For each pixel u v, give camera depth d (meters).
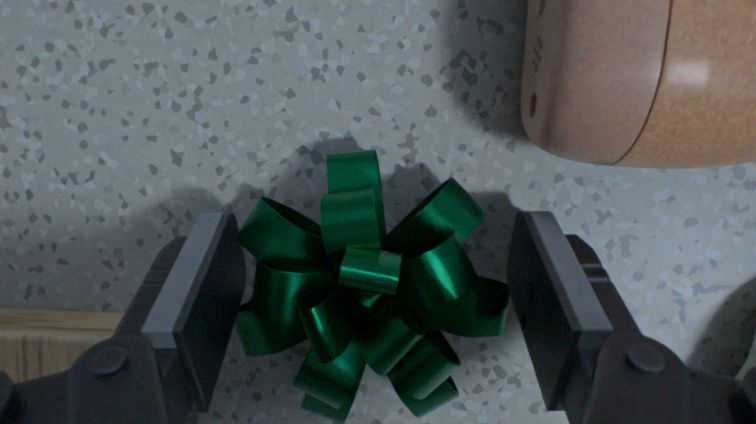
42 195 0.129
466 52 0.120
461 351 0.129
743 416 0.071
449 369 0.105
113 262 0.131
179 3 0.121
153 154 0.127
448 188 0.109
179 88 0.124
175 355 0.084
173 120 0.125
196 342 0.089
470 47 0.119
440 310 0.113
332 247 0.101
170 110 0.125
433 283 0.100
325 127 0.123
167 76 0.124
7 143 0.128
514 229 0.115
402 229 0.111
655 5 0.081
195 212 0.128
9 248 0.132
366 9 0.119
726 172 0.120
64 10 0.123
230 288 0.110
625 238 0.123
